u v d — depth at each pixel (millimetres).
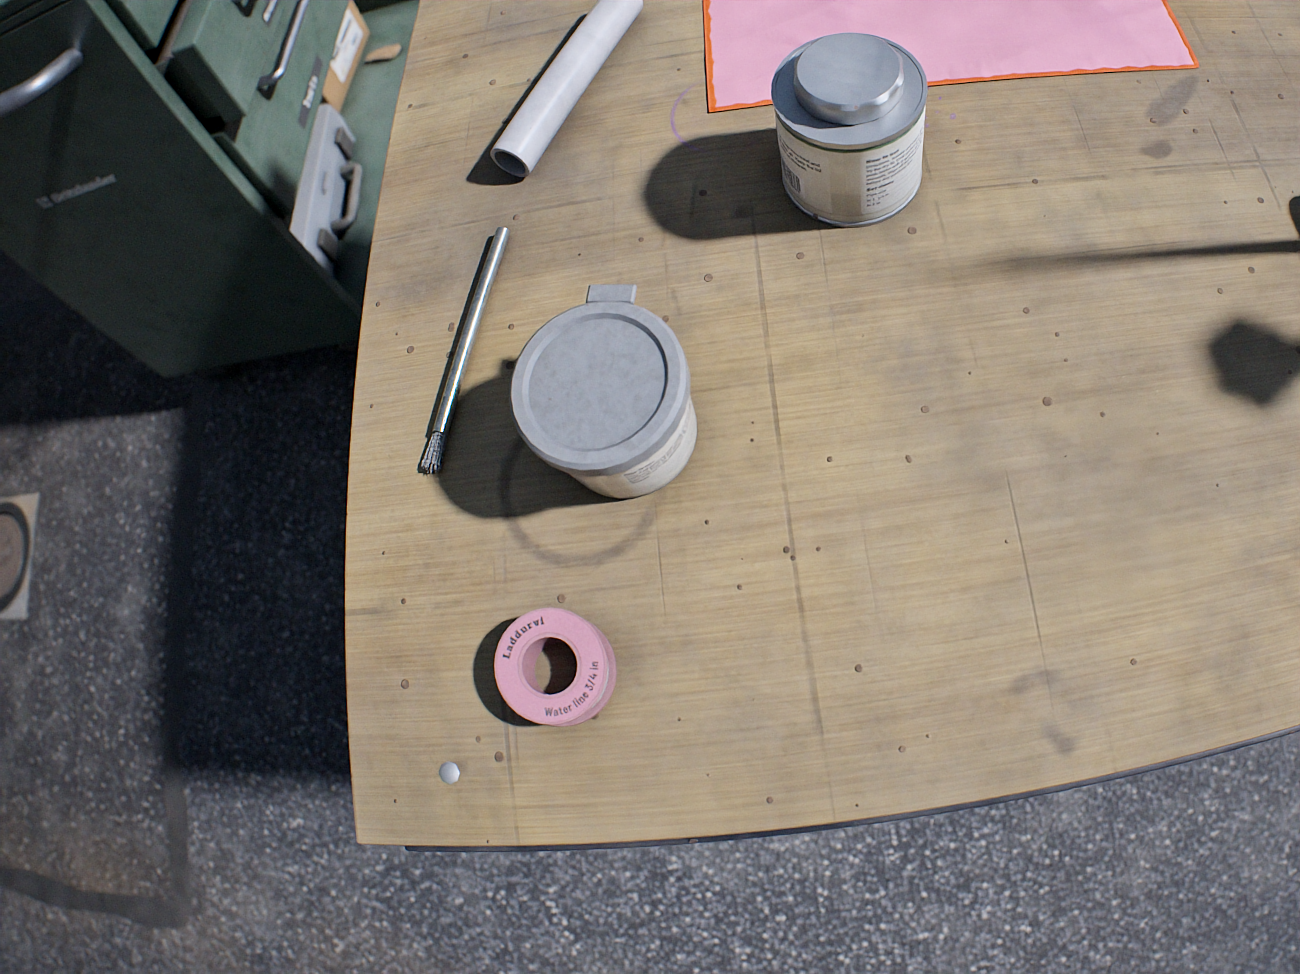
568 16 550
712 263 470
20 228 837
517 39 543
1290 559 404
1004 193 487
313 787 1119
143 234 929
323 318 1201
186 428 1355
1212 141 504
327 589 1246
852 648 391
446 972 1017
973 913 1072
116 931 977
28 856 1007
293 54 1015
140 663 1178
